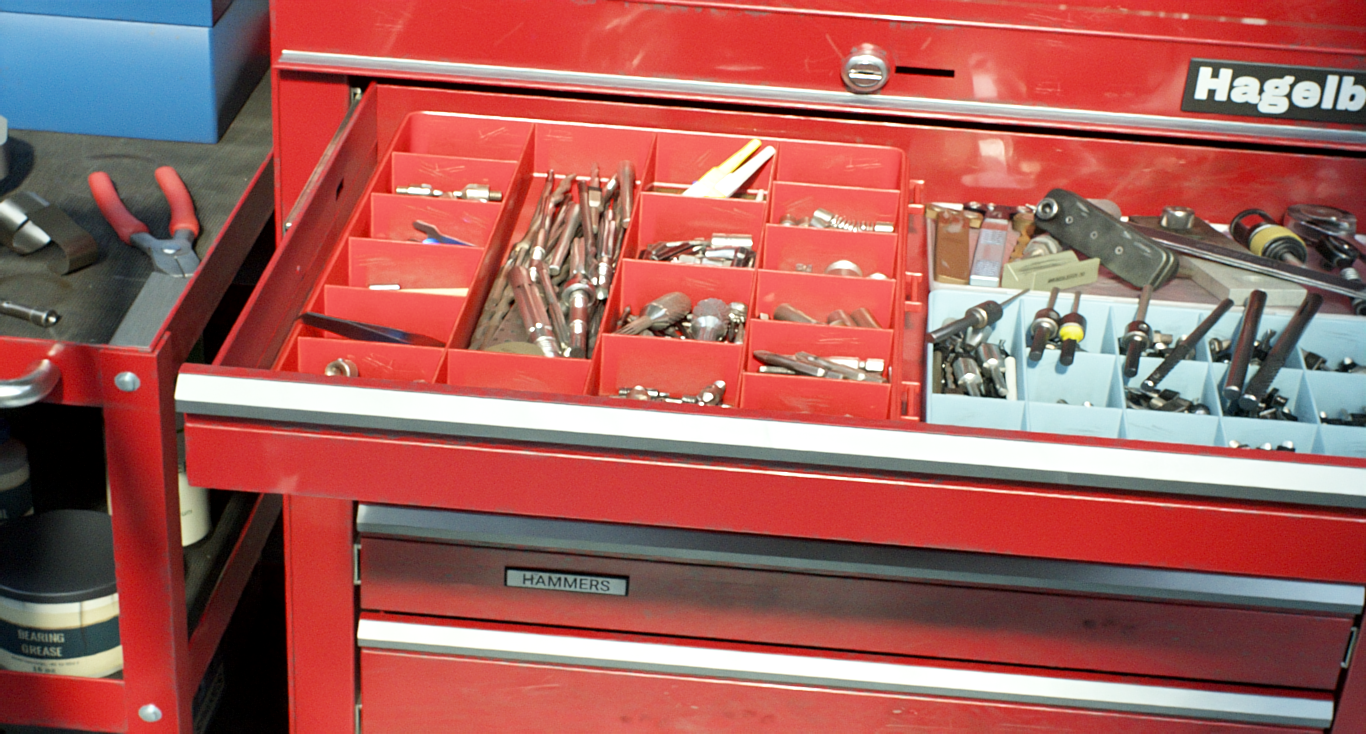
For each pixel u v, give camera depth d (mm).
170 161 1682
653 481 1094
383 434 1093
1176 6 1340
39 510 1736
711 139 1393
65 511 1599
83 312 1482
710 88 1383
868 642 1597
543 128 1397
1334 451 1141
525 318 1215
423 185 1352
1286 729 1610
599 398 1073
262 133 1732
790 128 1392
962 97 1379
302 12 1381
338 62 1388
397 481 1104
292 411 1070
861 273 1298
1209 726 1613
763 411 1071
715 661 1599
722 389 1170
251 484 1111
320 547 1586
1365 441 1137
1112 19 1347
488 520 1555
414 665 1636
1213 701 1587
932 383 1187
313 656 1636
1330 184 1386
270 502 1723
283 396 1070
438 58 1390
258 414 1072
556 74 1389
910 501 1089
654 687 1631
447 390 1072
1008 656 1594
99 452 1809
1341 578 1094
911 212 1332
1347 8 1333
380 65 1387
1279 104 1362
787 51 1372
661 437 1063
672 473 1091
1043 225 1306
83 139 1707
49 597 1516
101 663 1559
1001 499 1085
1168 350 1216
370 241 1252
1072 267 1263
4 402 1347
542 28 1376
